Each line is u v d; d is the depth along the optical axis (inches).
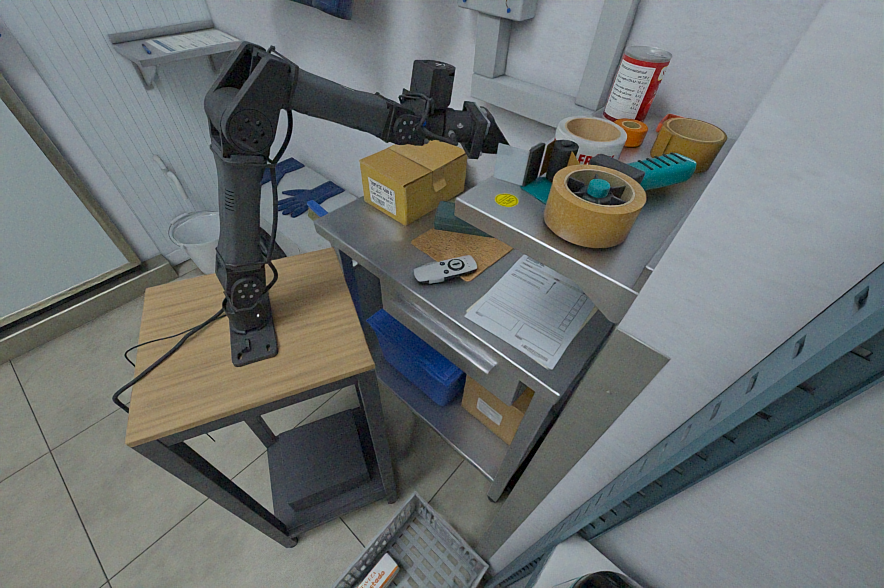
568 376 28.28
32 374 64.85
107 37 58.11
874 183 6.73
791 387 7.71
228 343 27.22
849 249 7.44
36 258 63.08
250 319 26.68
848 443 9.46
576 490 20.21
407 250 37.16
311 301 30.25
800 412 9.37
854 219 7.16
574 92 32.47
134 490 53.51
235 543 49.81
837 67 6.29
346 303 30.26
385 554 45.48
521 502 26.34
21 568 47.10
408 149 40.93
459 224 38.27
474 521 52.73
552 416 55.39
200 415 23.55
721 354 10.44
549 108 32.34
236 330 27.26
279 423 60.93
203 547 49.36
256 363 26.21
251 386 25.03
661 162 19.77
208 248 76.07
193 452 27.46
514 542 32.69
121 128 64.93
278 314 29.21
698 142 21.37
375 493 49.70
